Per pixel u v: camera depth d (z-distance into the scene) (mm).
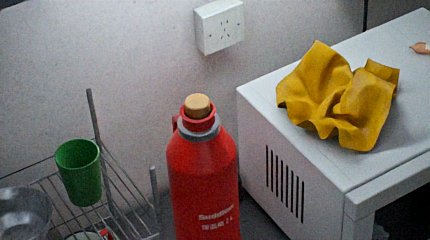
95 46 1440
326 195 1411
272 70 1719
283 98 1458
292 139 1451
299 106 1457
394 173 1381
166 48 1530
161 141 1662
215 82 1649
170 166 1422
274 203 1616
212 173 1399
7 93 1397
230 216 1495
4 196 1394
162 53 1531
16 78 1390
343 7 1727
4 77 1376
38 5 1333
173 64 1561
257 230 1657
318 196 1439
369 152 1418
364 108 1438
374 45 1638
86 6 1383
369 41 1648
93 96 1501
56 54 1405
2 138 1445
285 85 1522
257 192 1668
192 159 1391
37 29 1357
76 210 1643
